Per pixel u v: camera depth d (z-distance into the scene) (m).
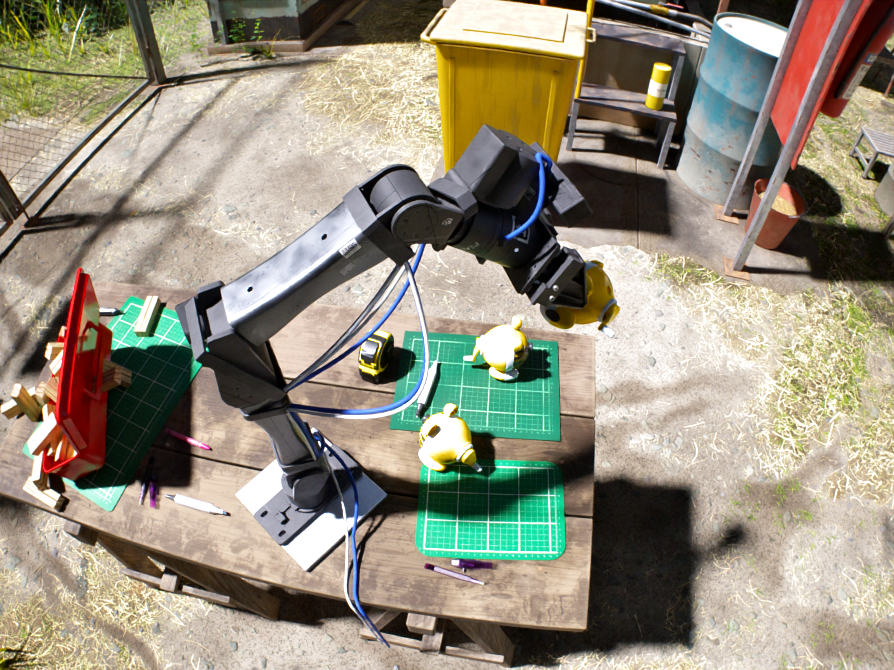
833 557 1.611
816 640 1.443
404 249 0.543
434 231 0.546
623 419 1.957
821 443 1.887
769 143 2.351
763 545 1.659
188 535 0.868
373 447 0.984
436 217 0.533
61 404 0.748
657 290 2.329
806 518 1.708
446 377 1.071
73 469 0.864
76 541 1.595
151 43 3.258
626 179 2.784
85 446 0.825
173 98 3.372
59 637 1.391
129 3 2.910
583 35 1.915
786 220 2.320
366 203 0.522
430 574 0.852
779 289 2.357
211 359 0.529
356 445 0.985
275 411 0.639
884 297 2.372
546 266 0.615
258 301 0.529
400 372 1.076
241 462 0.956
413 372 1.076
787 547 1.648
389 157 2.852
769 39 2.181
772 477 1.810
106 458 0.940
